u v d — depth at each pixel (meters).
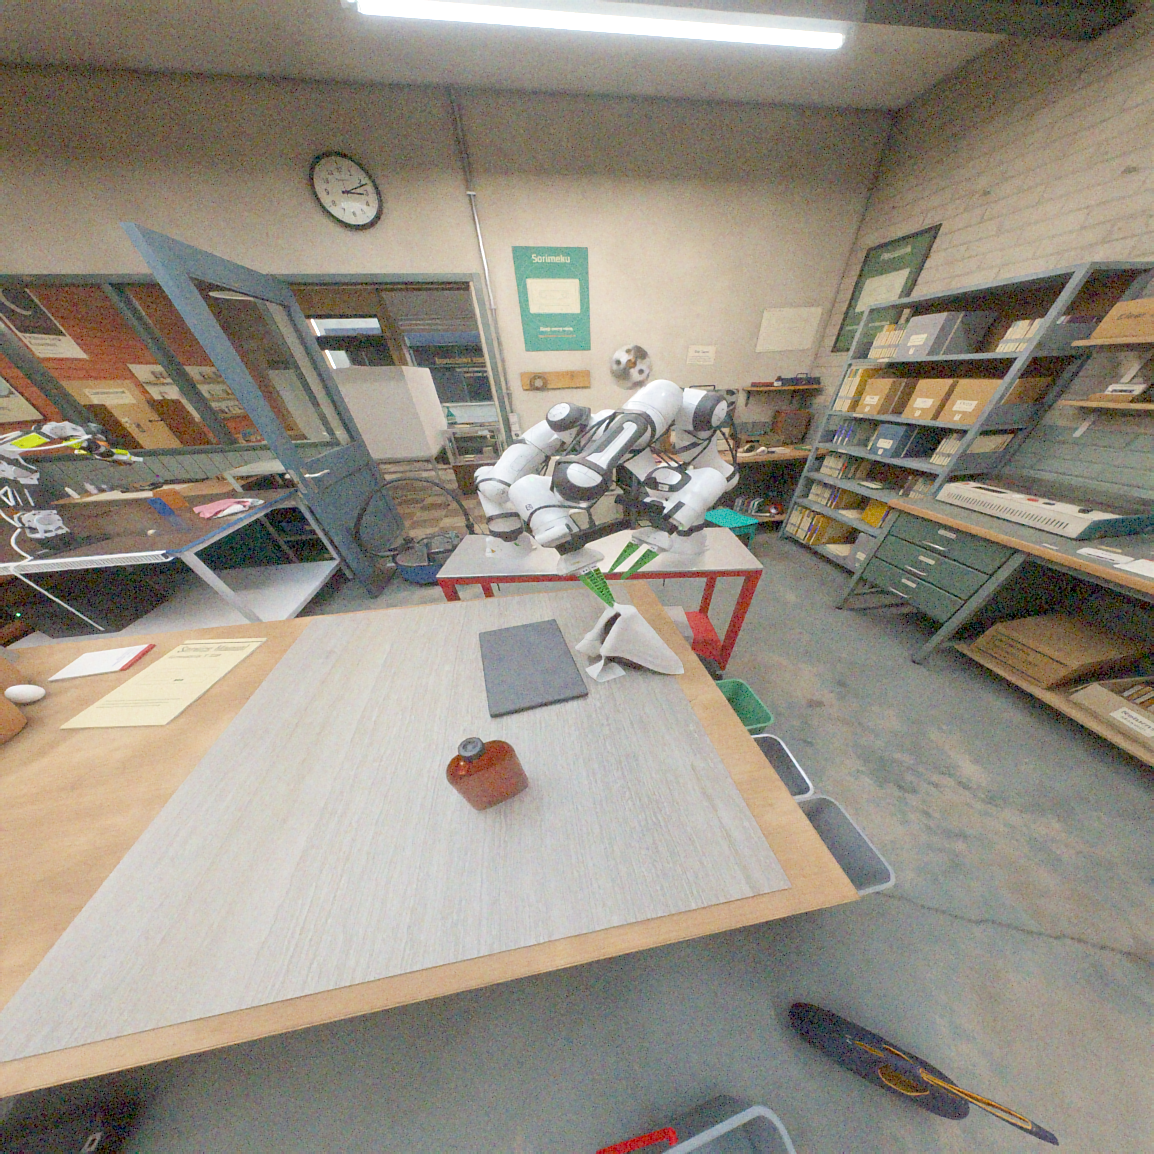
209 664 0.886
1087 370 1.443
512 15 1.052
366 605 2.337
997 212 1.610
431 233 1.935
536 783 0.604
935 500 1.638
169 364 2.129
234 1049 0.789
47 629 1.770
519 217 1.946
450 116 1.687
